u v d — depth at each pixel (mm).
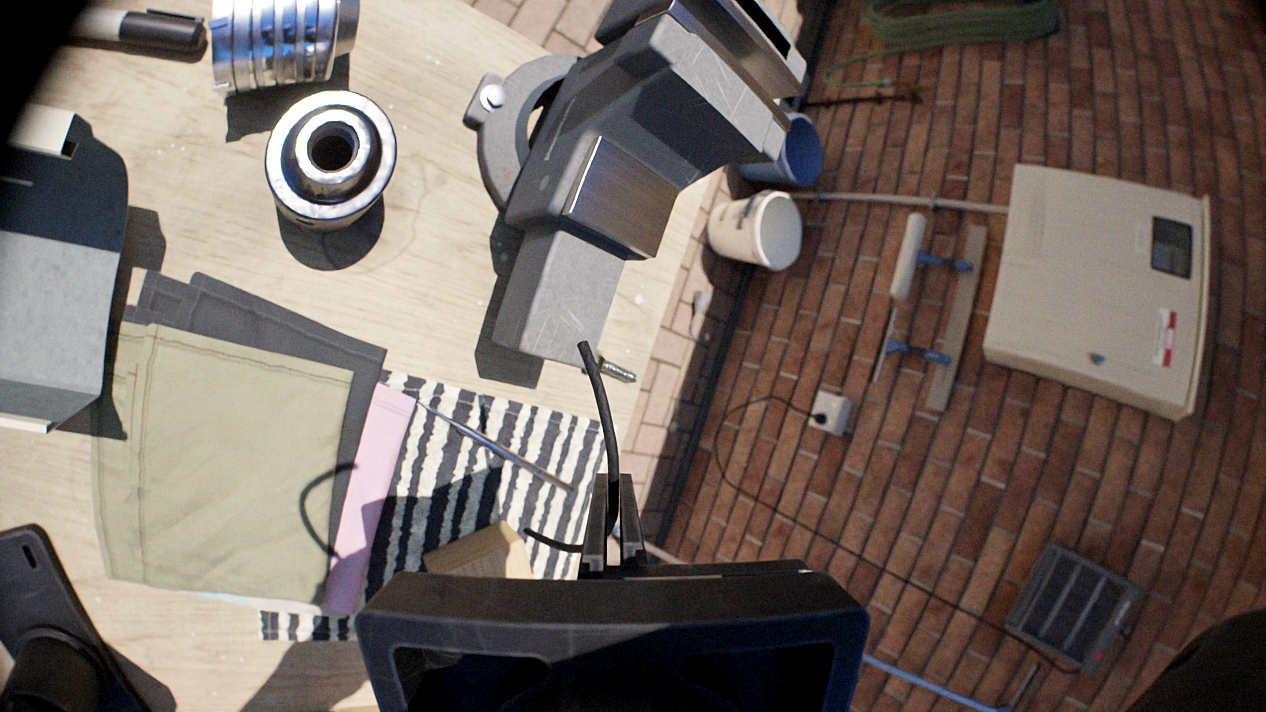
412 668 77
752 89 185
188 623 168
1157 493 777
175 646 160
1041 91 980
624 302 353
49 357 79
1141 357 744
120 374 119
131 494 130
